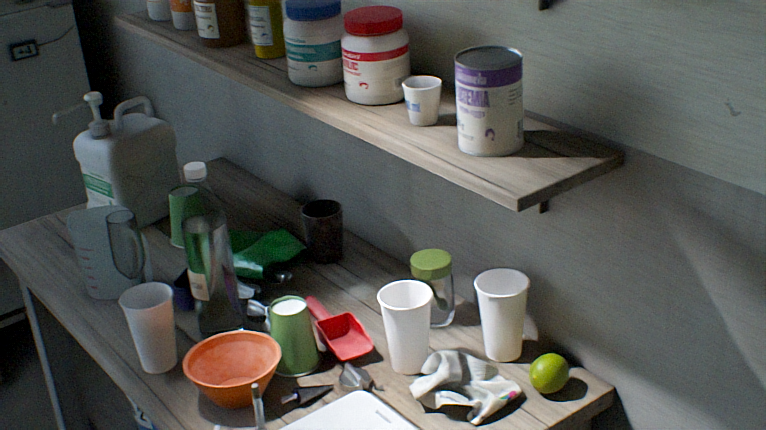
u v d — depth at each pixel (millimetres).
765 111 1245
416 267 1773
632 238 1502
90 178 2235
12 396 3025
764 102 1242
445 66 1729
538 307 1740
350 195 2134
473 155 1481
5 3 2843
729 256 1365
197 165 1710
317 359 1744
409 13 1762
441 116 1625
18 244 2233
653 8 1332
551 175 1403
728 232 1353
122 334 1880
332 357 1767
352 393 1642
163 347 1739
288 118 2244
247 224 2241
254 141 2419
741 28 1234
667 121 1376
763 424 1415
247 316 1890
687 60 1315
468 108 1453
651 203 1449
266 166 2411
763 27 1209
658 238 1460
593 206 1548
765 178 1278
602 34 1419
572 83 1498
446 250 1911
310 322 1723
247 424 1620
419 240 1975
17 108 2796
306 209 2061
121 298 1725
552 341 1740
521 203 1355
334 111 1678
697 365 1480
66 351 2390
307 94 1759
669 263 1459
